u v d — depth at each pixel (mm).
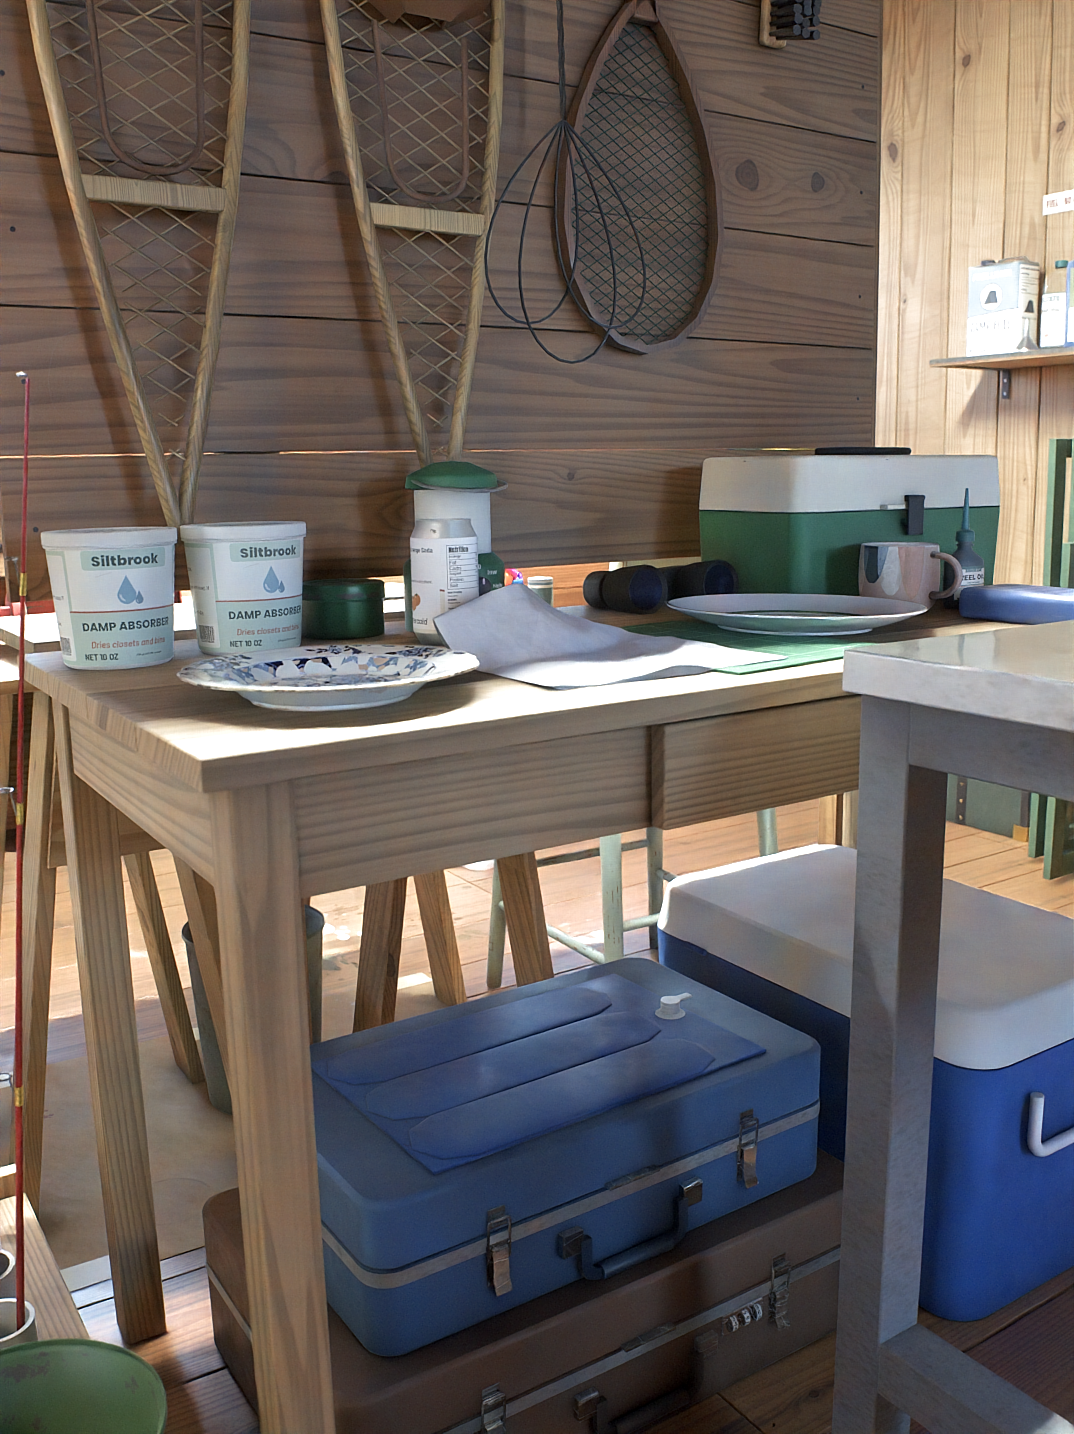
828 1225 1310
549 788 945
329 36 1286
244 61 1240
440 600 1229
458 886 2863
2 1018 2184
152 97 1233
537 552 1559
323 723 866
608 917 1942
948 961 1411
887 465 1516
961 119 3467
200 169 1272
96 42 1155
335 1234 1106
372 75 1321
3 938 2574
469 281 1453
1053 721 794
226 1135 1783
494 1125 1156
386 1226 1049
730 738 1007
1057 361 3200
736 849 3104
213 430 1319
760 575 1525
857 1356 1027
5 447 1211
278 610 1205
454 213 1387
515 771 926
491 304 1473
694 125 1574
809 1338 1323
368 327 1395
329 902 2770
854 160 1744
